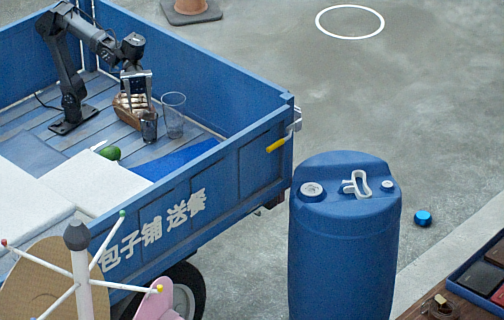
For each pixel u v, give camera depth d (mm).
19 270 2097
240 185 3721
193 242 3637
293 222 3761
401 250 4511
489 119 5215
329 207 3644
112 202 3535
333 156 3854
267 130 3720
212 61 3976
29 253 2122
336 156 3854
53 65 4349
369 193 3715
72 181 3617
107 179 3626
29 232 3241
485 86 5428
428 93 5381
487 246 3378
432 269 4424
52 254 2200
